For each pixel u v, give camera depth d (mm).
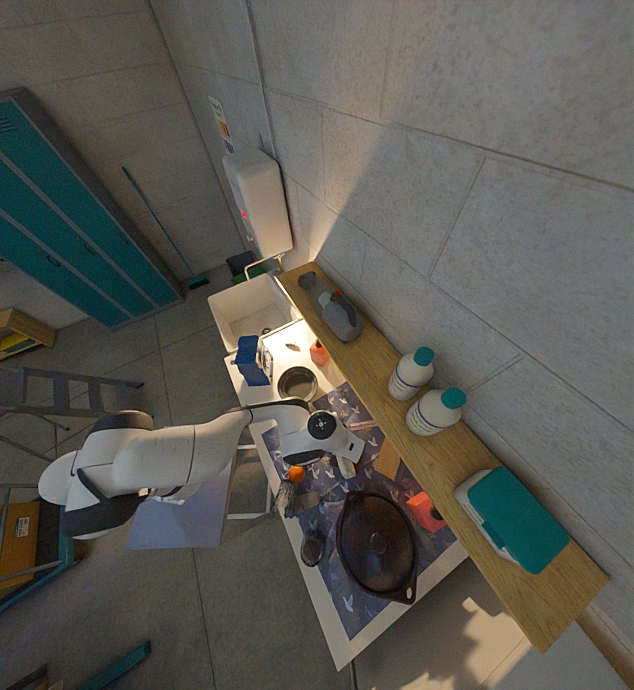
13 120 1361
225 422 483
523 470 487
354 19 366
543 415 389
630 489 324
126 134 1893
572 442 367
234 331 1767
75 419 2052
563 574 424
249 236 1109
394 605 670
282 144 781
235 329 1778
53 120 1675
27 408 1330
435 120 329
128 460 365
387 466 862
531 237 292
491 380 453
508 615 553
